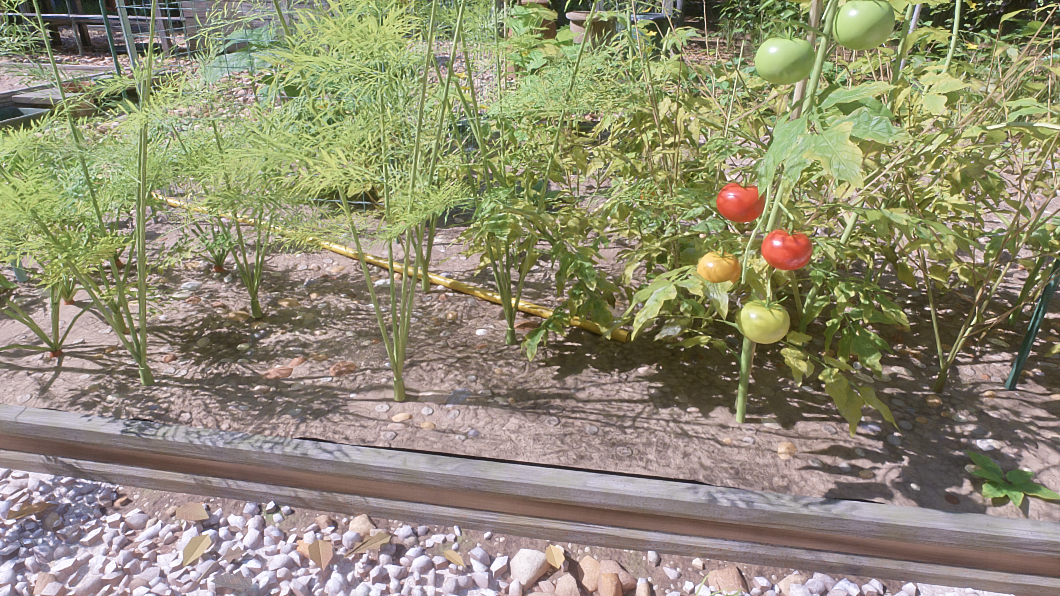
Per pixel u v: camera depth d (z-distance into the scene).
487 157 0.901
